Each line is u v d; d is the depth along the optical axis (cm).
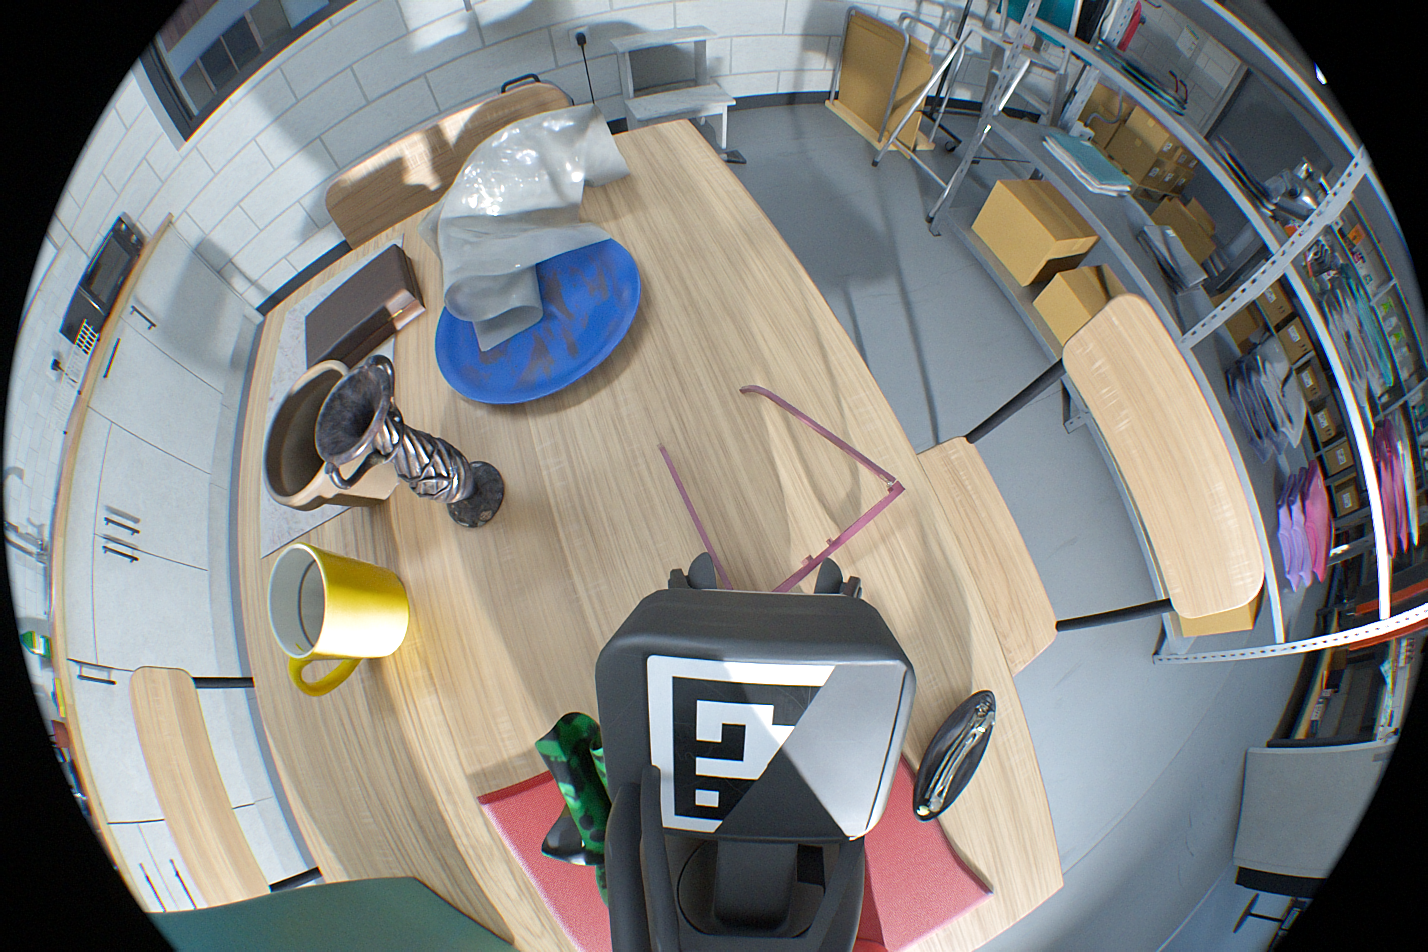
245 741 70.4
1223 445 24.6
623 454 32.3
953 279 133.5
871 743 6.2
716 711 6.4
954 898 21.3
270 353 36.3
